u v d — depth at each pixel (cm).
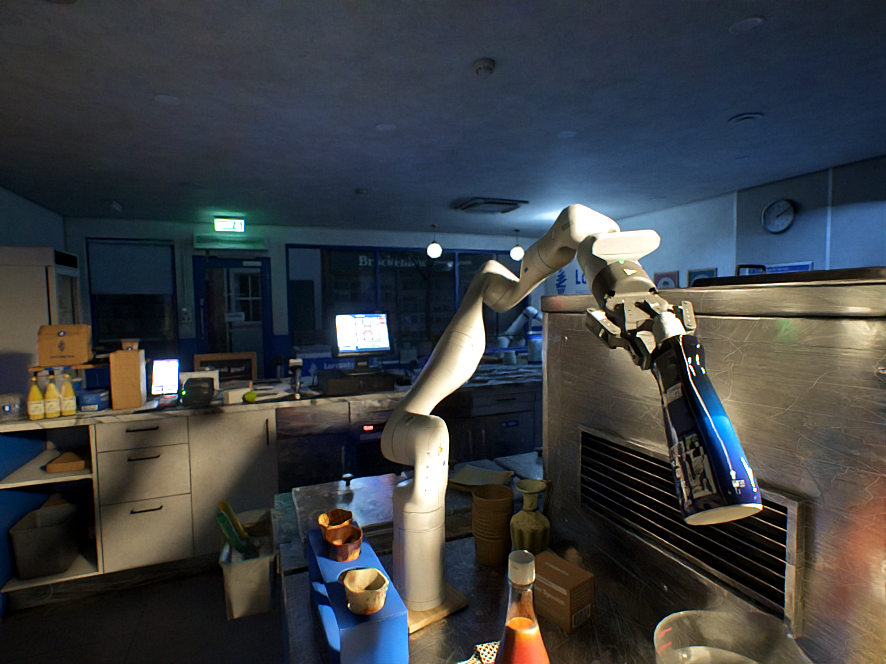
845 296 53.6
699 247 553.8
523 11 191.4
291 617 82.4
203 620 218.1
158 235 626.1
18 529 232.5
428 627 79.3
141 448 238.8
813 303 56.7
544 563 84.5
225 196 499.9
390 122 305.1
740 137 342.8
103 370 533.8
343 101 272.9
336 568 78.2
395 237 743.6
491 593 88.3
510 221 676.3
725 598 69.0
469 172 423.0
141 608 227.5
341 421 274.9
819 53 227.5
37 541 228.3
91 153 356.7
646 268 629.6
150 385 305.4
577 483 97.4
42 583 226.5
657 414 79.6
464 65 233.9
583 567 99.9
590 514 93.9
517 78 248.2
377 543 107.2
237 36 206.0
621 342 57.6
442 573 83.7
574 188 487.6
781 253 468.2
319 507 120.1
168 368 279.5
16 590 227.4
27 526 241.1
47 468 233.8
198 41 209.5
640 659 71.5
